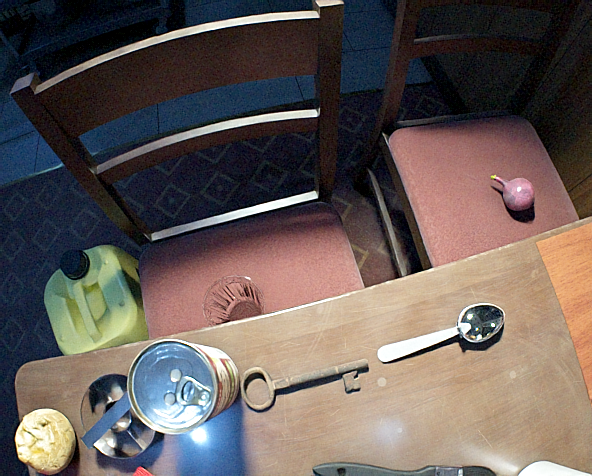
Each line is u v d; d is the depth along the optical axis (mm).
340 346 367
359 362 353
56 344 1016
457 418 338
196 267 672
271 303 649
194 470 314
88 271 747
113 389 341
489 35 670
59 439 286
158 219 1189
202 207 1209
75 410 328
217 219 756
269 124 568
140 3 1417
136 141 1308
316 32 423
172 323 632
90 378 343
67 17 1353
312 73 494
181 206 1209
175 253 683
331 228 711
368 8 1638
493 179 757
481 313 359
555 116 852
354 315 379
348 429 335
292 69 482
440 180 753
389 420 338
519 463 316
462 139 796
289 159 1283
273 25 404
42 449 280
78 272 722
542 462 305
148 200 1215
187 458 318
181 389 249
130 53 381
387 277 1132
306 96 1396
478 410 341
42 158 1282
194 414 245
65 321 673
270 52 446
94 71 379
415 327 375
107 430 292
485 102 1154
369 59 1488
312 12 405
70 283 736
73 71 369
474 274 397
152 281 663
